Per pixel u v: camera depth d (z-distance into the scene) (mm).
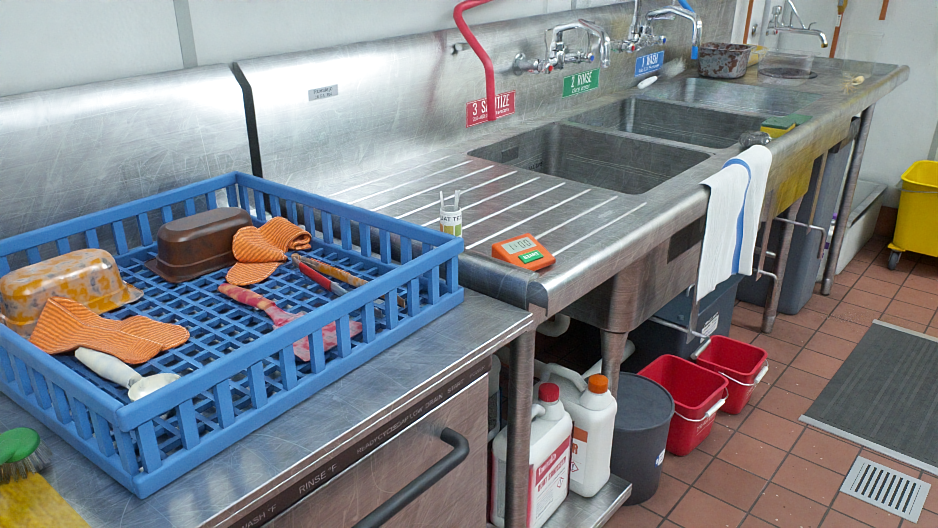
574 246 1225
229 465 732
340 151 1511
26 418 800
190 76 1244
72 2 1096
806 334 2656
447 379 899
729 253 1556
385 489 975
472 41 1660
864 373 2422
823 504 1882
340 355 867
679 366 2170
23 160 1054
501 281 1066
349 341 868
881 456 2051
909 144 3296
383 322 964
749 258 1573
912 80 3208
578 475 1646
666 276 1658
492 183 1519
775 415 2220
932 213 2969
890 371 2433
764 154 1574
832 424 2176
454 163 1644
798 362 2487
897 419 2197
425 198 1436
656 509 1865
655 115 2241
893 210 3423
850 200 2758
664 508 1868
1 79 1053
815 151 2065
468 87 1767
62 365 714
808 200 2585
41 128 1061
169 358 892
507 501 1304
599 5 2202
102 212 1091
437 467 970
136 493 685
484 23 1812
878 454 2058
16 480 709
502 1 1861
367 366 895
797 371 2438
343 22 1494
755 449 2077
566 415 1563
